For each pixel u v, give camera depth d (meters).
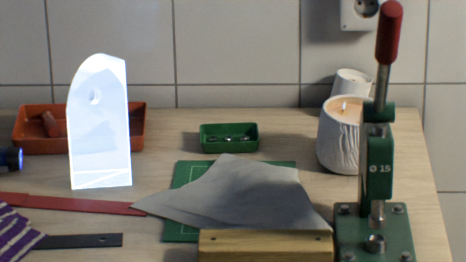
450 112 2.261
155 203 1.964
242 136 2.150
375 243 1.792
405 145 2.128
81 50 2.231
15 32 2.220
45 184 2.032
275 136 2.164
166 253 1.848
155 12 2.199
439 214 1.931
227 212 1.932
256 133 2.137
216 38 2.215
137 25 2.209
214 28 2.208
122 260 1.833
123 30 2.214
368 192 1.750
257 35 2.211
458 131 2.275
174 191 1.987
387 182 1.743
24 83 2.259
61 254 1.850
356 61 2.226
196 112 2.250
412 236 1.878
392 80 2.239
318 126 2.053
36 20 2.210
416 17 2.190
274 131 2.180
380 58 1.623
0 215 1.946
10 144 2.154
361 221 1.872
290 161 2.077
